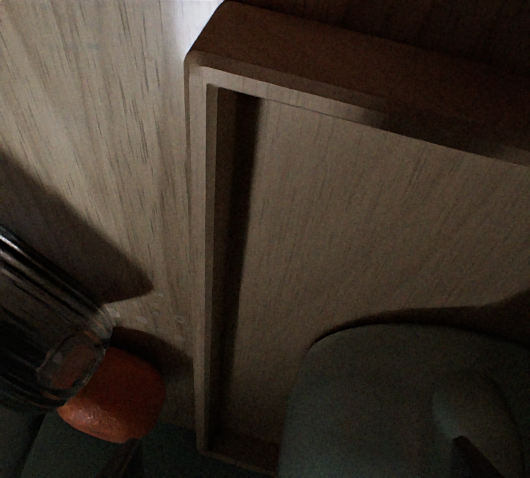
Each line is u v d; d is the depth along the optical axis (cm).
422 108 11.0
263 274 20.8
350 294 20.2
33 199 22.2
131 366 29.9
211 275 18.3
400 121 11.1
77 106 17.1
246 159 16.1
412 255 17.5
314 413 20.0
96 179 19.9
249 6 12.6
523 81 11.9
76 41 15.1
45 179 20.8
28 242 25.3
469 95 11.4
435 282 18.2
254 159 16.1
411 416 17.6
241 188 17.2
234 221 18.7
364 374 19.2
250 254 20.0
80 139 18.4
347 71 11.4
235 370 29.0
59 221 23.0
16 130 19.0
